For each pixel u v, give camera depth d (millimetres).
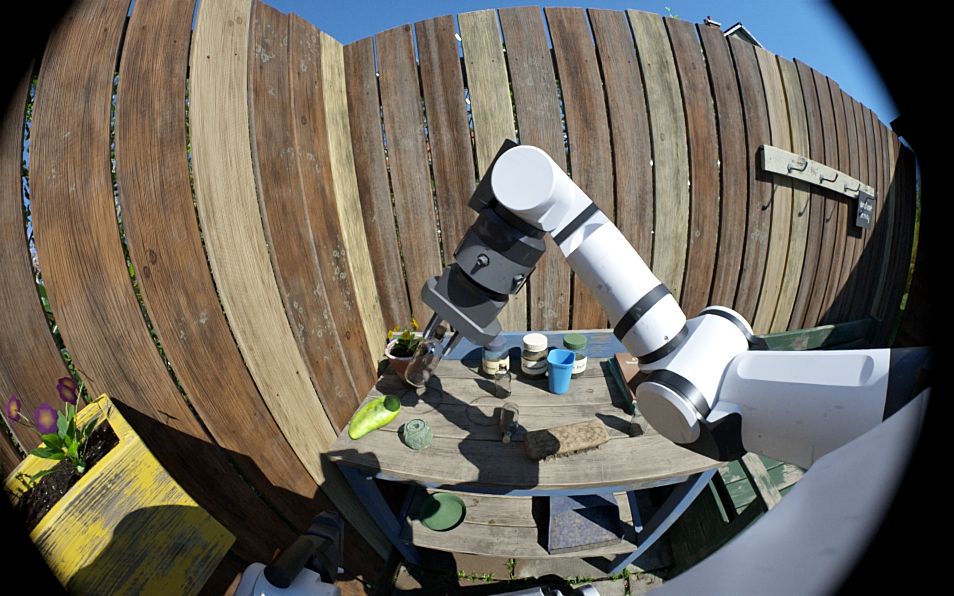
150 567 62
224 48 246
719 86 393
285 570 178
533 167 227
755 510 291
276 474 401
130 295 195
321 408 566
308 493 470
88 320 137
